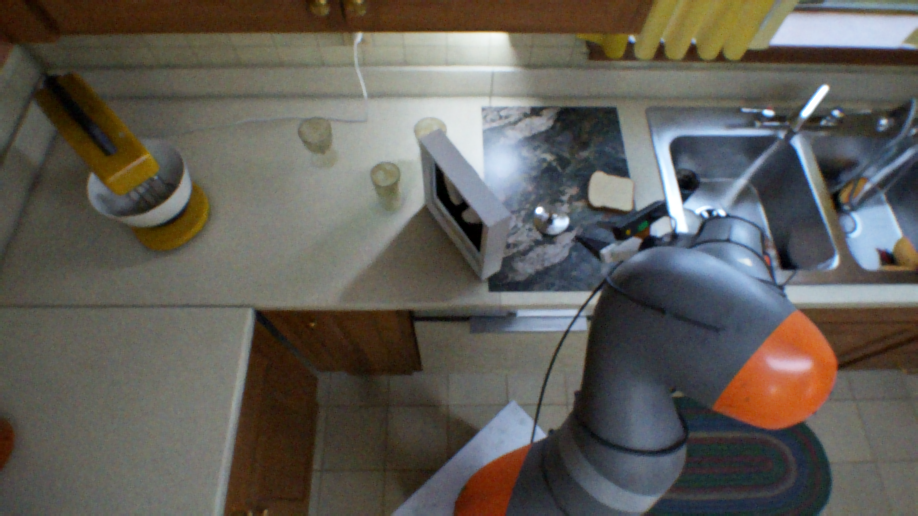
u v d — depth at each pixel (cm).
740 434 190.2
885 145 141.8
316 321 130.9
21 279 116.7
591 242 106.3
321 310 123.6
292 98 141.8
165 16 82.8
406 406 194.1
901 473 185.1
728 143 141.0
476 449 111.8
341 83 137.7
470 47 129.0
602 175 129.9
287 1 80.7
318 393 195.8
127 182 98.6
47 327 111.7
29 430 102.1
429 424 191.3
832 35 127.1
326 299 115.6
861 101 144.5
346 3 78.1
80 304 114.4
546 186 129.8
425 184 117.9
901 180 147.1
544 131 137.6
